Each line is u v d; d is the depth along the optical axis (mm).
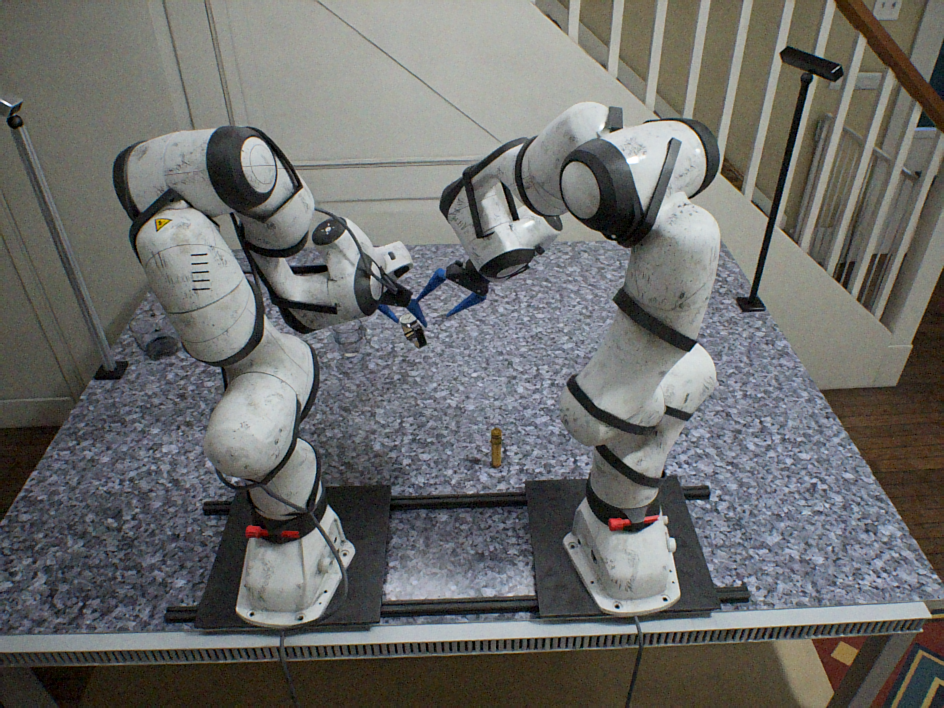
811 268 2429
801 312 2538
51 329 2371
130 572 1224
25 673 1275
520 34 1920
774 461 1435
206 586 1171
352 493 1336
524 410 1565
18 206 2115
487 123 2060
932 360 2918
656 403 994
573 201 843
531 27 1911
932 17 2896
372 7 1855
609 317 1859
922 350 2974
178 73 1932
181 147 861
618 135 837
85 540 1279
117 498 1361
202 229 862
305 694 1557
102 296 2320
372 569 1199
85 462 1439
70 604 1171
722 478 1399
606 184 806
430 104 2021
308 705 1537
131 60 1896
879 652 1291
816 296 2500
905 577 1208
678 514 1292
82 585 1202
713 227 840
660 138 839
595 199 819
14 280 2259
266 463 945
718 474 1407
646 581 1120
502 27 1906
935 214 2365
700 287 864
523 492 1345
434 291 1965
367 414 1556
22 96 1930
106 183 2095
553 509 1303
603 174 804
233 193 861
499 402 1587
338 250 1224
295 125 2030
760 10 2858
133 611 1162
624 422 974
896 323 2607
